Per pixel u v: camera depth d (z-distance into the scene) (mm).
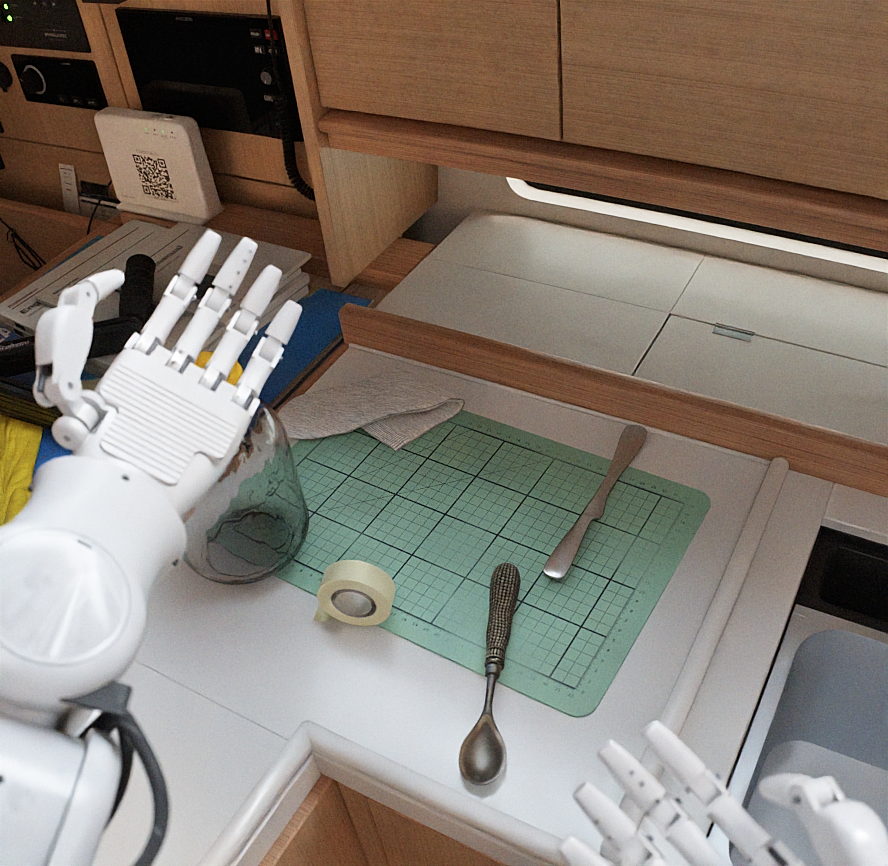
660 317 961
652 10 701
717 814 386
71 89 1267
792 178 732
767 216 769
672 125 755
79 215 1348
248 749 640
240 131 1153
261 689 676
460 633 696
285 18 859
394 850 695
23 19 1229
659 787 399
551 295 1006
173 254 1101
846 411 833
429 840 641
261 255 1078
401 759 626
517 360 875
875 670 701
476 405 891
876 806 748
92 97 1257
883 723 735
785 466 774
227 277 530
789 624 700
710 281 1002
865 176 700
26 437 920
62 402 440
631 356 917
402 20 816
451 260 1075
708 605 697
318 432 867
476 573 737
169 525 418
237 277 532
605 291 1003
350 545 770
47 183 1451
